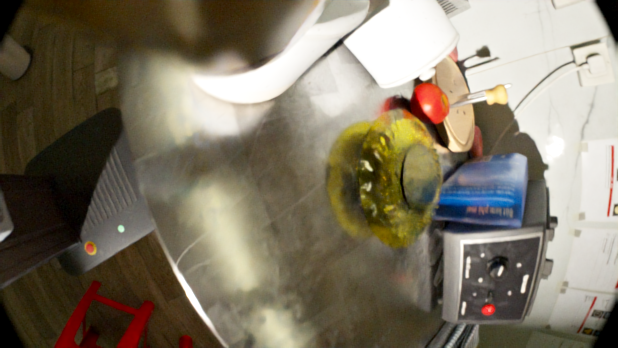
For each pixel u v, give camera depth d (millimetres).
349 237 217
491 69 369
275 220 179
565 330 220
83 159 426
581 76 161
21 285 300
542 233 176
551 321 277
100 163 458
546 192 253
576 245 238
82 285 516
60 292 439
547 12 179
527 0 205
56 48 440
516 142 373
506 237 216
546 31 204
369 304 232
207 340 784
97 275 568
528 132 336
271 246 176
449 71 334
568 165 253
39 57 387
